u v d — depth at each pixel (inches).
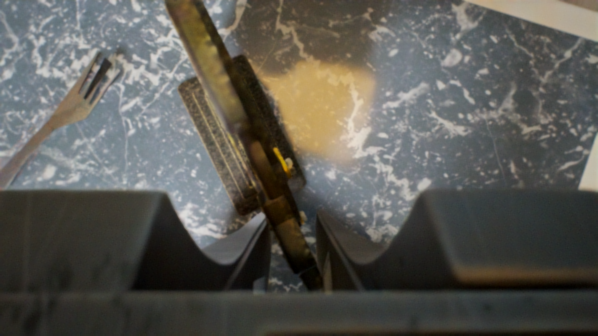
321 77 11.37
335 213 11.48
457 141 11.34
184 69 11.46
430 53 11.28
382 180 11.42
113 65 11.50
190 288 1.98
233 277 2.98
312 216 11.50
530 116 11.27
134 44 11.47
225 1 11.37
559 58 11.20
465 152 11.34
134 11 11.44
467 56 11.26
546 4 11.23
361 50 11.32
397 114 11.35
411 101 11.33
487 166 11.34
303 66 11.38
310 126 11.42
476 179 11.36
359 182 11.44
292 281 11.57
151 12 11.43
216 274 2.53
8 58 11.56
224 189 11.53
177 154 11.53
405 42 11.29
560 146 11.28
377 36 11.30
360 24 11.30
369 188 11.43
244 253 3.62
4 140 11.64
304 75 11.38
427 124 11.34
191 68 11.45
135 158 11.56
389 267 2.11
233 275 3.03
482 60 11.26
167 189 11.57
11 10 11.52
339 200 11.46
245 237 4.14
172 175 11.55
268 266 5.50
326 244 4.55
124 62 11.49
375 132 11.38
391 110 11.36
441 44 11.27
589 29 11.23
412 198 11.42
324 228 4.68
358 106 11.37
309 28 11.34
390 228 11.45
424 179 11.39
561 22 11.24
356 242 3.94
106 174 11.60
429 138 11.35
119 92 11.52
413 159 11.38
